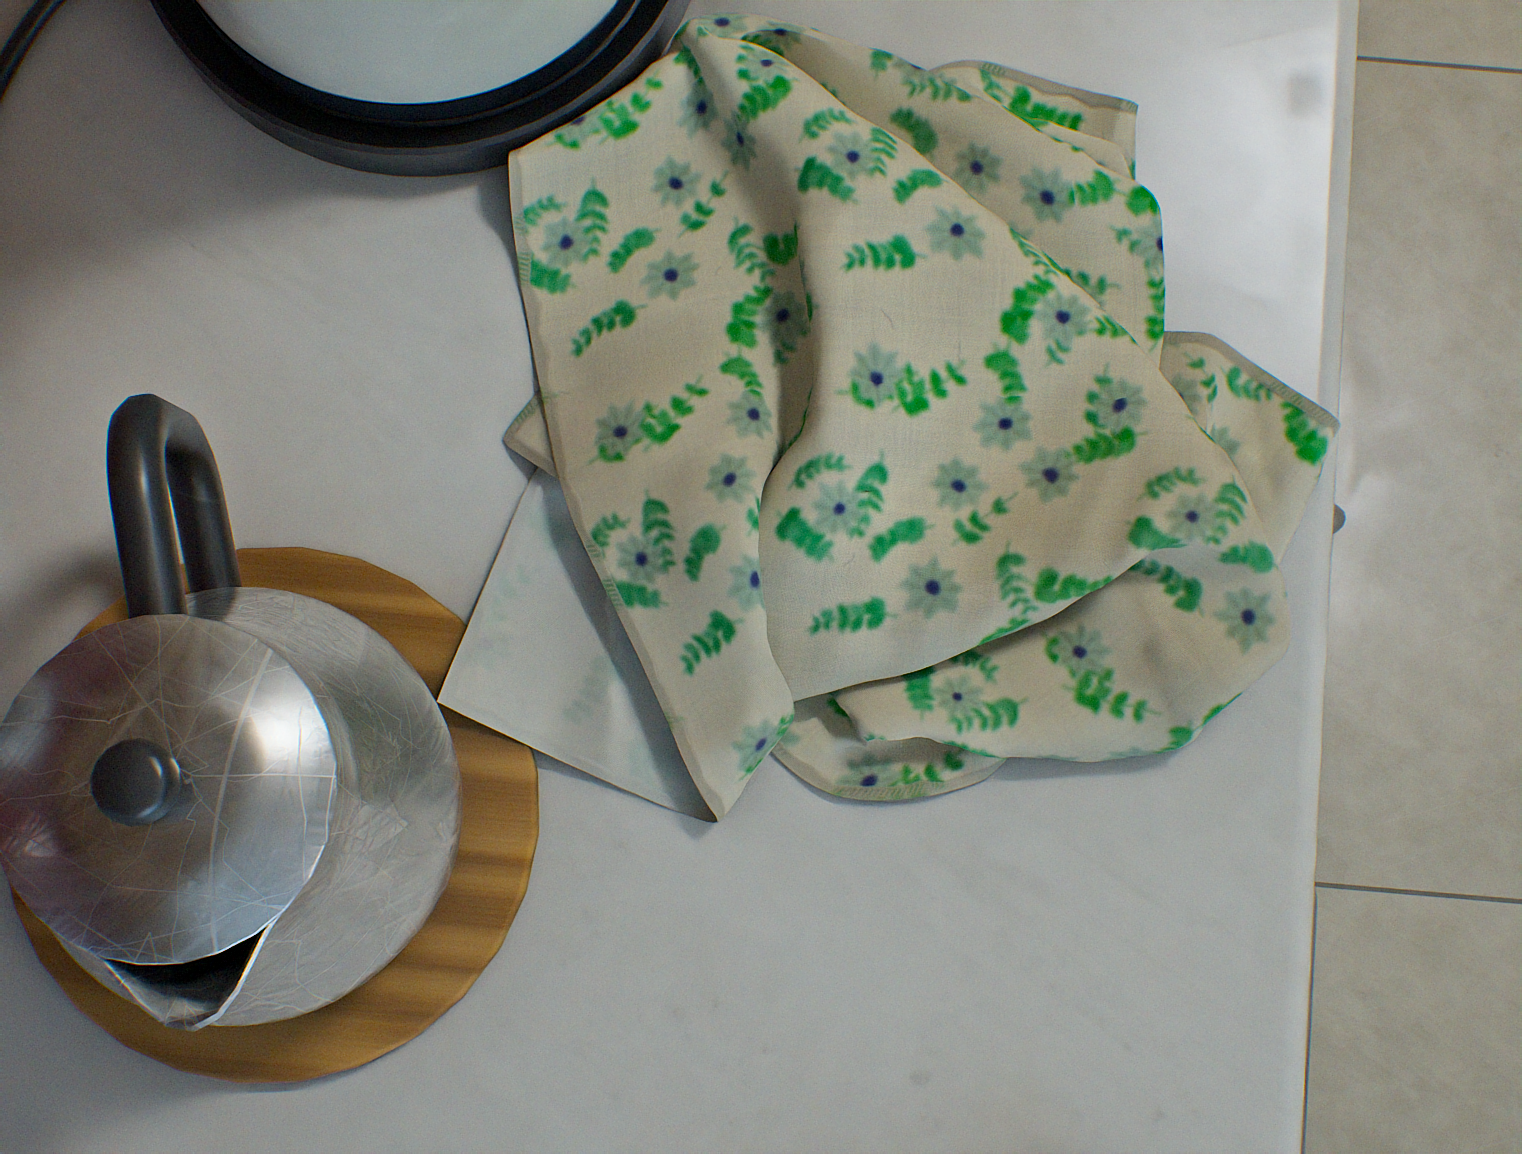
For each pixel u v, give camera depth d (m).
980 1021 0.679
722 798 0.674
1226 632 0.665
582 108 0.699
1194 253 0.713
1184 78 0.721
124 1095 0.674
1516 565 1.612
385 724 0.607
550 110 0.695
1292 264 0.712
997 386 0.676
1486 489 1.620
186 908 0.550
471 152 0.695
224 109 0.717
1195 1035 0.679
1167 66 0.721
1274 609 0.661
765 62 0.691
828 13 0.723
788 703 0.670
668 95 0.702
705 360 0.685
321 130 0.694
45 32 0.720
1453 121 1.658
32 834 0.553
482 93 0.685
